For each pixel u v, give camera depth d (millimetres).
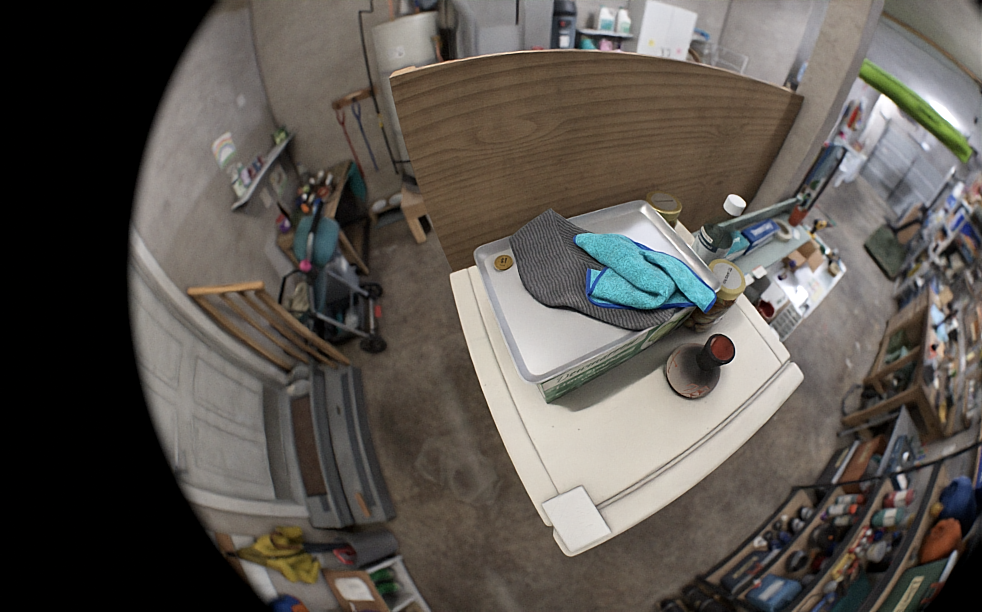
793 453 1495
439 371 1649
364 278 1973
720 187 906
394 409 1414
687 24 2156
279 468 580
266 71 678
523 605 771
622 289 335
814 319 2311
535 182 536
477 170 447
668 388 415
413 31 1095
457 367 1692
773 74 2384
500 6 1235
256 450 470
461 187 455
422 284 2040
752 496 1311
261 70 626
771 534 1028
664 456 347
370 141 1910
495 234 586
